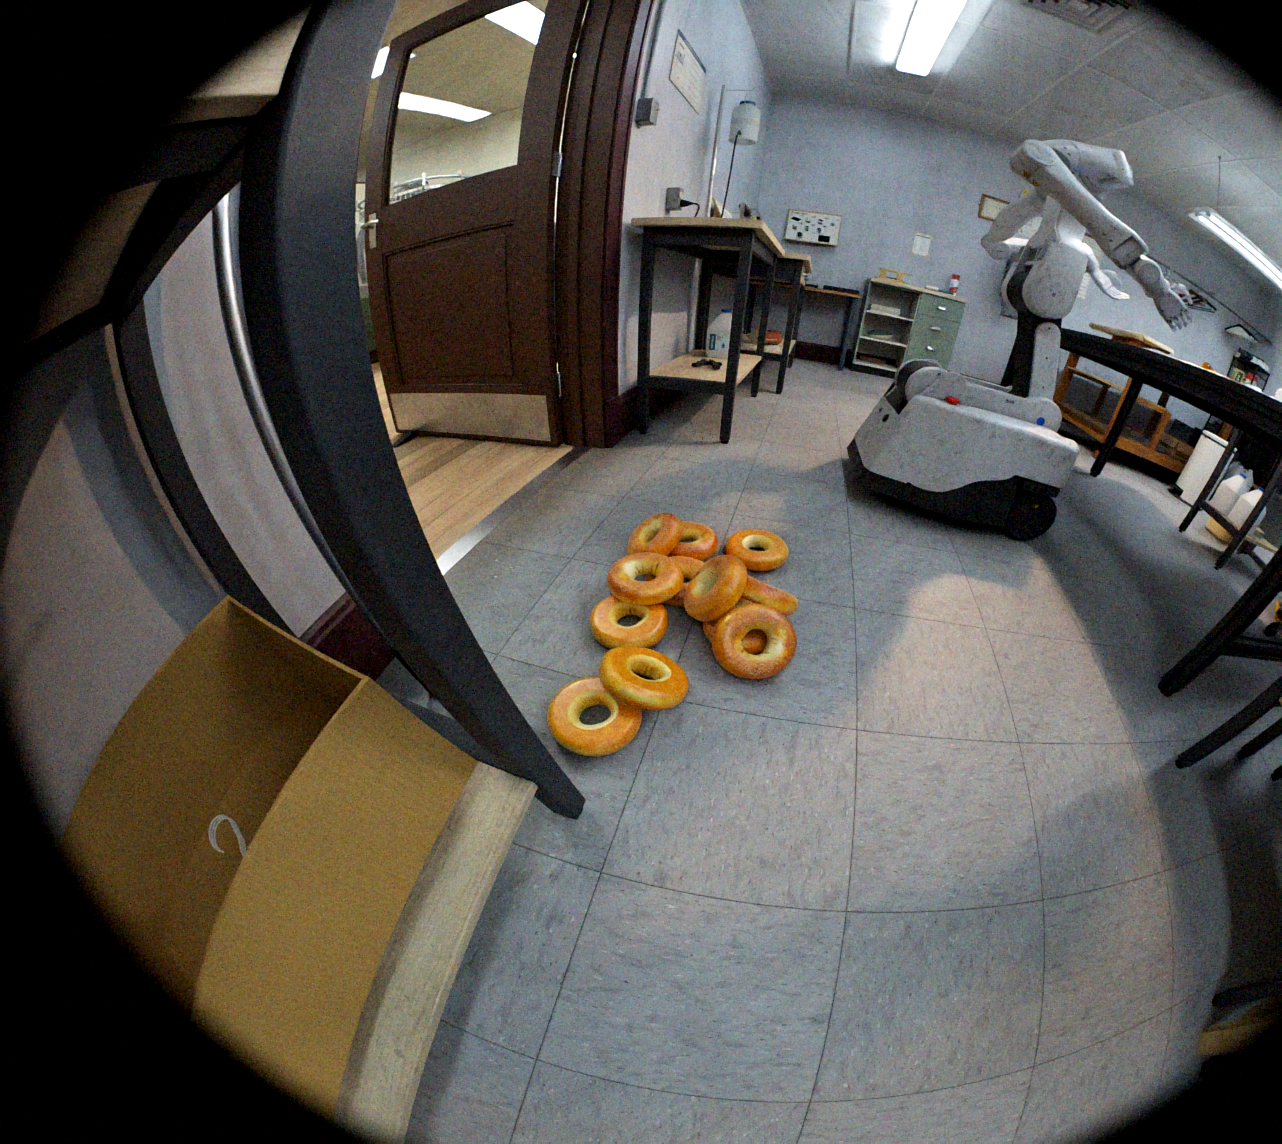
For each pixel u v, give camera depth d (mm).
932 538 1105
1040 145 398
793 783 529
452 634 201
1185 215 1332
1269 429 401
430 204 791
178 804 122
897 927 351
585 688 583
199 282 132
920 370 1020
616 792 494
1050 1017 182
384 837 185
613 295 1086
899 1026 228
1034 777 527
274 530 358
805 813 492
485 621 714
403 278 989
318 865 130
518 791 312
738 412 1861
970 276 2673
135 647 150
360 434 119
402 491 149
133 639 148
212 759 186
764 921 363
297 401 89
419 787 229
